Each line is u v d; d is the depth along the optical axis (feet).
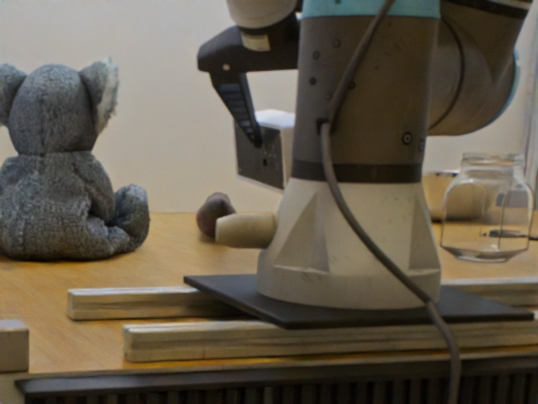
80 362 2.300
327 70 2.450
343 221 2.469
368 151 2.448
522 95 5.519
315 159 2.506
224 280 2.806
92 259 3.709
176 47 5.005
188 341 2.325
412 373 2.318
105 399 2.157
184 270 3.522
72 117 3.615
